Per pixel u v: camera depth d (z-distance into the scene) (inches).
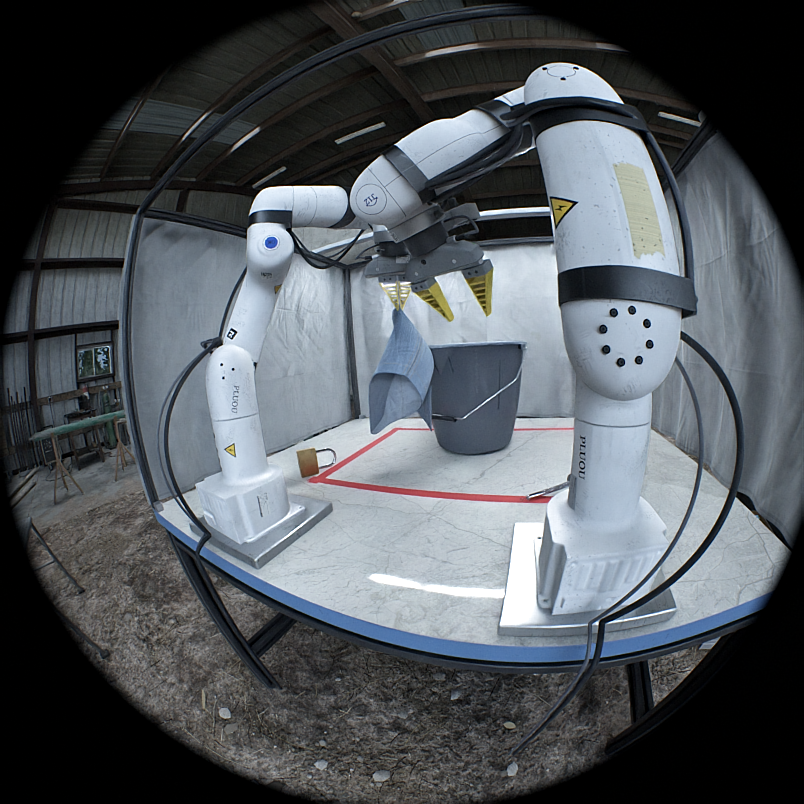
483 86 134.15
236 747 10.11
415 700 22.23
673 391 24.08
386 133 221.90
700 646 13.09
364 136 221.76
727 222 8.26
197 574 19.11
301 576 12.54
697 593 5.93
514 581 10.48
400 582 12.21
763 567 4.10
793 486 4.62
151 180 137.02
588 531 8.69
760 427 8.94
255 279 17.59
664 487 15.59
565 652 6.94
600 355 5.30
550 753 10.11
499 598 10.39
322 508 18.58
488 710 19.17
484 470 24.91
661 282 4.00
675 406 23.85
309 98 130.05
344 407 49.46
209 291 24.62
